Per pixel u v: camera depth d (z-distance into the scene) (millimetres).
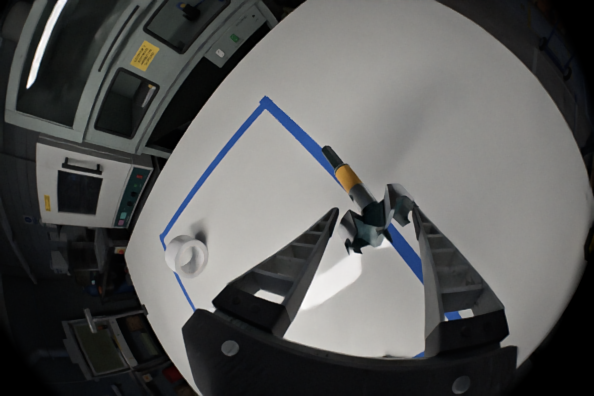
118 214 889
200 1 750
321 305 297
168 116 752
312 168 355
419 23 273
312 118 372
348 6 370
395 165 284
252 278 85
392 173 284
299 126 382
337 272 298
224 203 445
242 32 626
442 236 73
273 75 441
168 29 785
